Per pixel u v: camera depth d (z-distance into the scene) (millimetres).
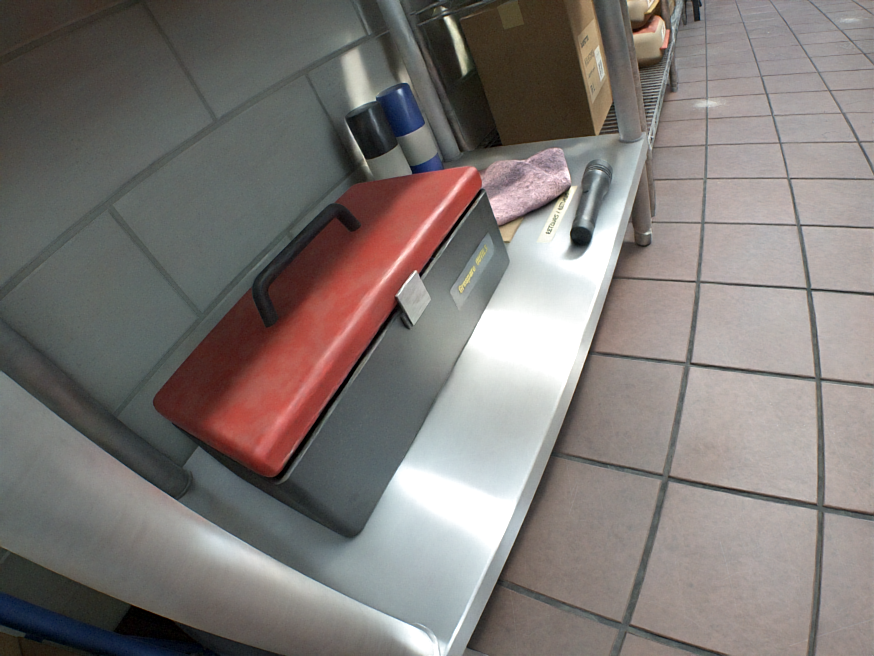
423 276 421
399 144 744
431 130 965
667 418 583
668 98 1362
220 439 307
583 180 604
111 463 117
